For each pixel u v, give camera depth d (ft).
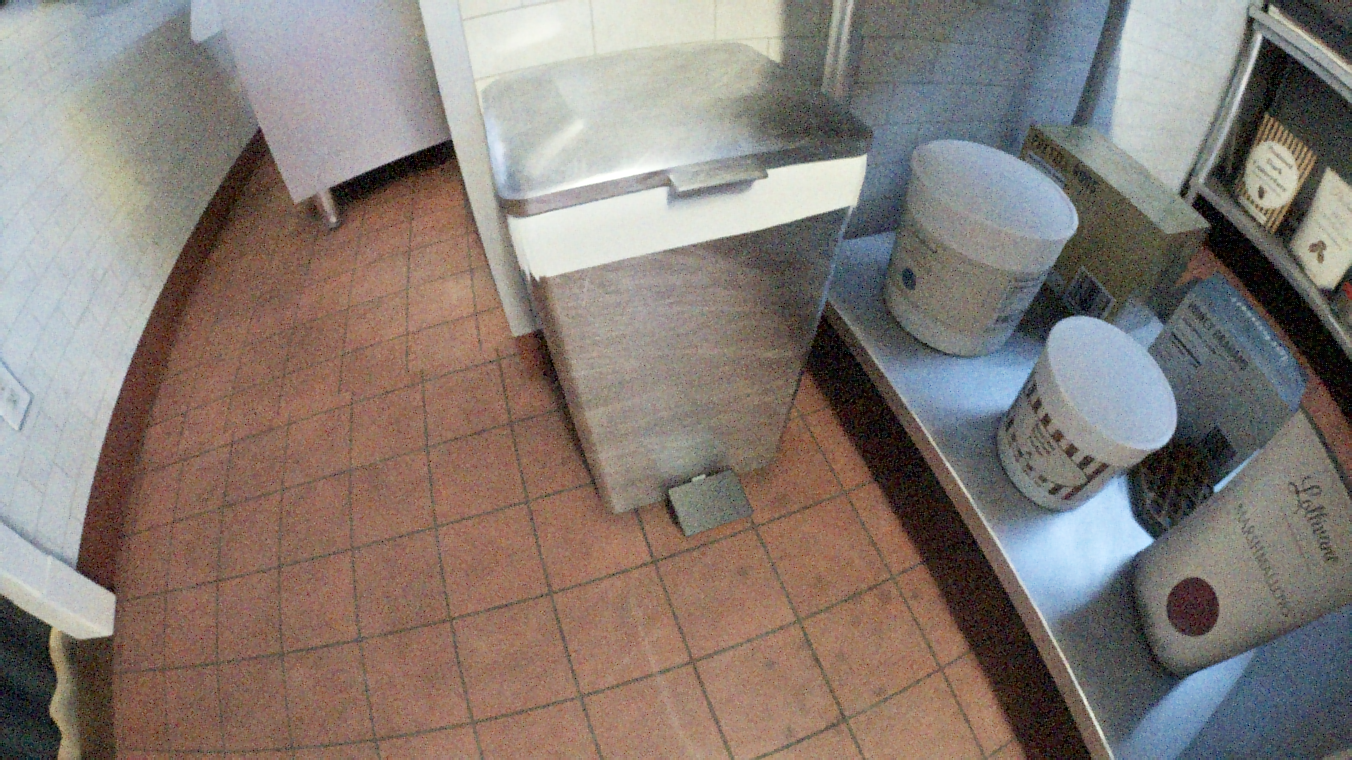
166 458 2.674
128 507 2.404
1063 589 1.577
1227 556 1.072
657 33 1.834
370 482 2.638
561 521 2.524
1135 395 1.471
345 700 1.902
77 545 1.809
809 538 2.451
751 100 1.319
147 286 3.117
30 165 1.535
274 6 2.509
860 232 3.093
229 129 4.726
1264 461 1.004
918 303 2.219
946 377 2.208
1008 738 1.761
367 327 3.388
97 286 2.430
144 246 3.087
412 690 1.972
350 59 3.172
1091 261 2.193
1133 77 2.669
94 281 2.393
